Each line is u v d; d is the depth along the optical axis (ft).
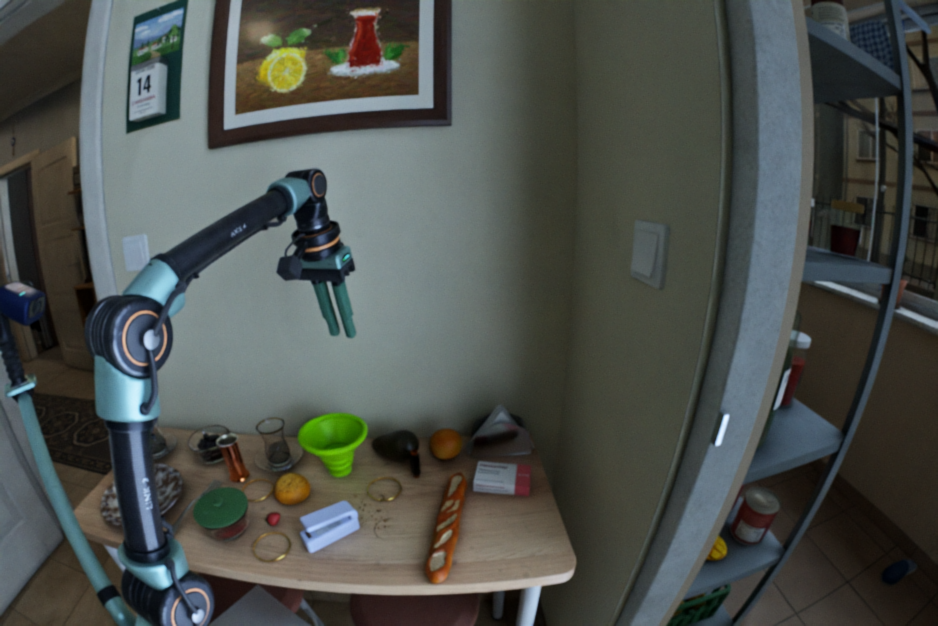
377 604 2.317
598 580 2.023
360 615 2.219
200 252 0.993
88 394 7.212
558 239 2.538
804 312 5.528
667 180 1.380
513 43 2.119
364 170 2.305
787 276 1.043
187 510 1.810
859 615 2.264
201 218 2.278
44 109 6.186
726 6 0.859
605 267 2.072
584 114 2.173
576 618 2.330
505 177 2.390
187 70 1.937
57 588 2.410
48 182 6.638
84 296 7.197
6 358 1.045
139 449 0.765
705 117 1.077
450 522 1.930
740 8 0.802
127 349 0.717
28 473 2.918
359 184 2.329
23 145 6.346
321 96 2.103
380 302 2.574
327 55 2.021
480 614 3.510
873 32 2.330
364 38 2.010
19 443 2.851
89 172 1.994
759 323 1.085
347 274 1.758
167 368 2.583
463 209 2.433
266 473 2.323
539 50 2.143
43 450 1.037
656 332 1.549
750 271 1.025
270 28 1.910
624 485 1.809
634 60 1.472
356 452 2.633
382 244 2.458
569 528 2.664
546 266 2.588
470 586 1.625
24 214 8.324
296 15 1.904
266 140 2.177
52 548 2.876
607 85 1.796
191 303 2.450
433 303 2.605
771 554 2.218
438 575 1.601
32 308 1.100
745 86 0.894
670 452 1.405
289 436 2.765
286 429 2.818
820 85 1.557
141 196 2.165
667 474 1.413
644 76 1.418
